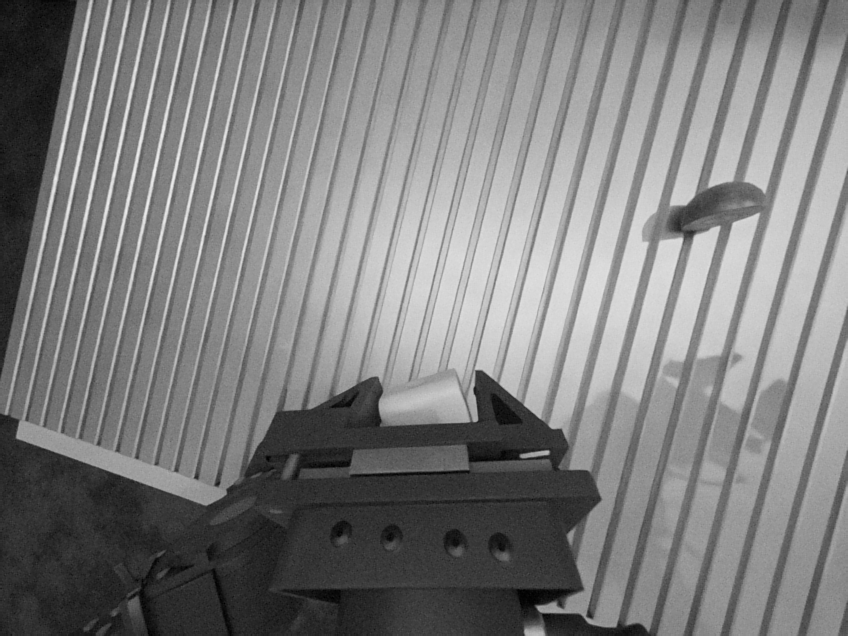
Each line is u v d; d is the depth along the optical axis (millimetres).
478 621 66
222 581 162
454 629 64
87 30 399
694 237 295
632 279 302
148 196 382
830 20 281
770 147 287
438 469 86
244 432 360
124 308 385
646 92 302
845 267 278
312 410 106
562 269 312
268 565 175
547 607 314
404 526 77
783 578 283
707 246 293
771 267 286
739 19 291
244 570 167
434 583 67
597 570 315
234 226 365
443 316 328
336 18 349
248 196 362
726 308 290
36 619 1349
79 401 393
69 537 1330
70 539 1329
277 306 357
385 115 339
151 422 378
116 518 1297
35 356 403
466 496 77
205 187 370
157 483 379
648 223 301
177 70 380
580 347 308
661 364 298
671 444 297
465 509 78
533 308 315
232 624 161
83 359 393
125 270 385
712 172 293
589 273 308
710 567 291
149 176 382
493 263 333
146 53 384
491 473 81
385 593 70
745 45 291
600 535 304
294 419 104
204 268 370
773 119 287
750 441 287
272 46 369
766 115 287
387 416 137
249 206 362
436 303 329
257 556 172
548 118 315
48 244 402
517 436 114
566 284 311
